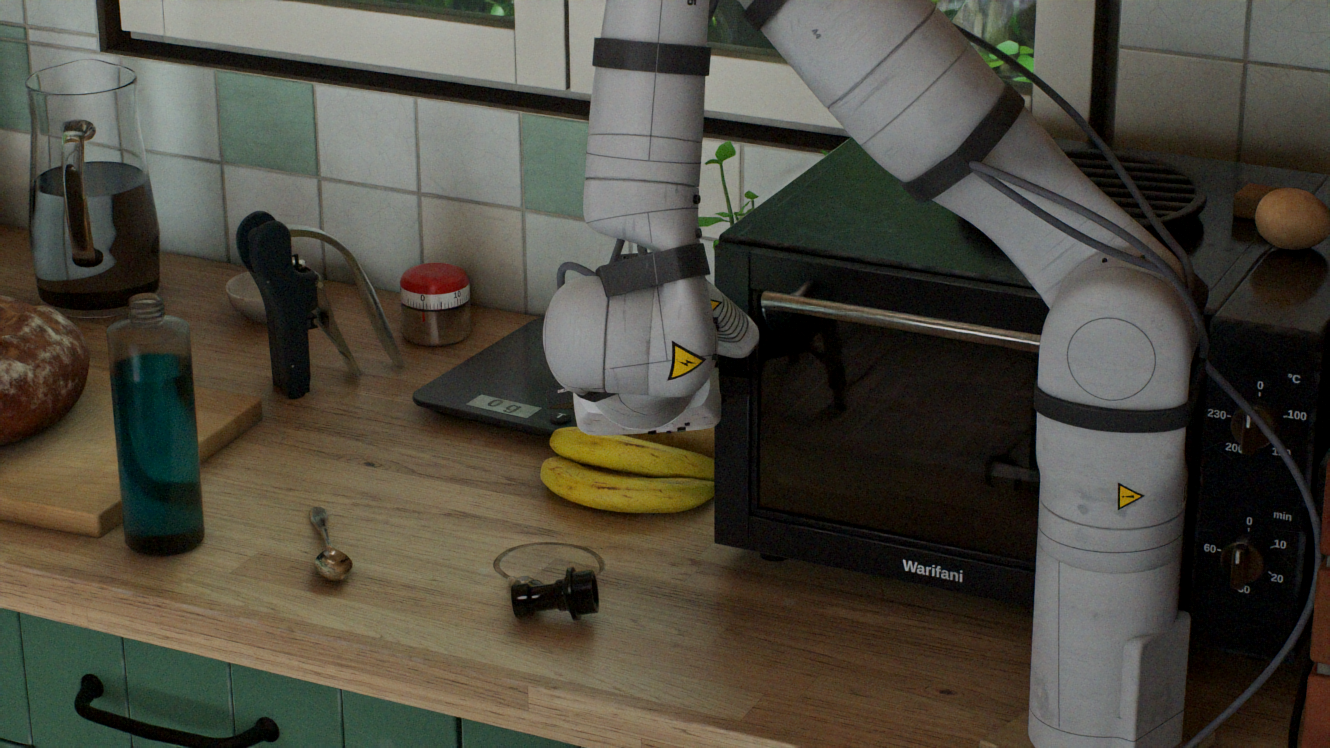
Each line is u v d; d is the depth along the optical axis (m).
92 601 2.140
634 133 1.718
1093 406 1.759
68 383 2.331
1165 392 1.749
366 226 2.683
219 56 2.732
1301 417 1.900
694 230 1.737
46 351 2.321
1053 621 1.835
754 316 2.058
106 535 2.210
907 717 1.942
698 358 1.726
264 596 2.113
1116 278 1.744
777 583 2.127
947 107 1.737
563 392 2.011
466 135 2.598
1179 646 1.852
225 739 2.139
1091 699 1.837
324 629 2.065
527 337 2.532
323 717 2.135
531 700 1.991
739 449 2.099
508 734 2.063
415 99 2.610
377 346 2.563
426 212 2.647
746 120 2.524
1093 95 2.338
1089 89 2.329
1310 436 1.903
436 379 2.445
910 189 1.780
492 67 2.570
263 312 2.592
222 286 2.704
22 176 2.843
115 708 2.226
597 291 1.731
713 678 1.994
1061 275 1.815
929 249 2.026
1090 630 1.819
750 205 2.496
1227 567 1.947
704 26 1.729
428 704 2.033
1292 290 1.948
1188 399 1.759
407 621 2.075
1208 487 1.948
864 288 2.007
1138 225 1.801
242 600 2.107
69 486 2.245
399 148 2.635
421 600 2.106
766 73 2.452
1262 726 1.927
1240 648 1.981
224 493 2.279
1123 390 1.751
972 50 1.761
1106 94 2.369
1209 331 1.909
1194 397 1.771
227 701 2.171
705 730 1.934
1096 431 1.768
